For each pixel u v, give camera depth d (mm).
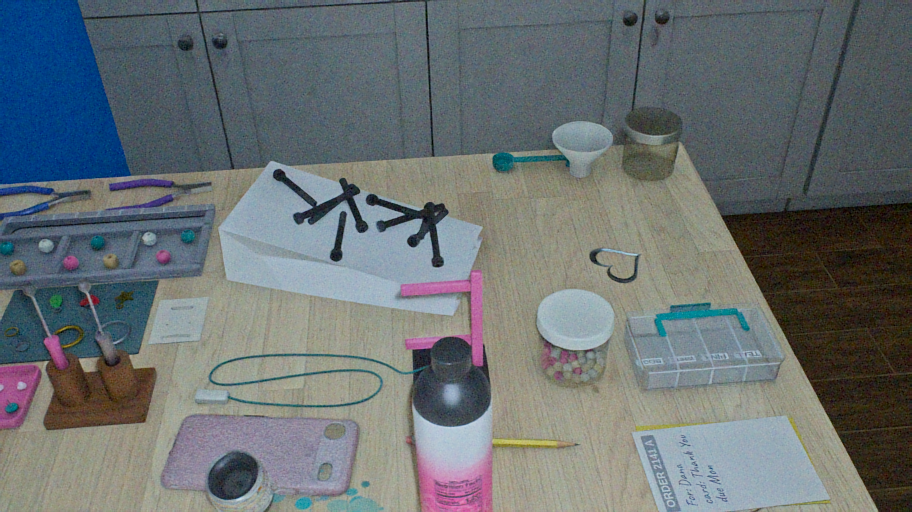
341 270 921
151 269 941
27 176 1392
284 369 839
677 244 975
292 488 725
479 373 579
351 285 917
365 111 2139
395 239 933
